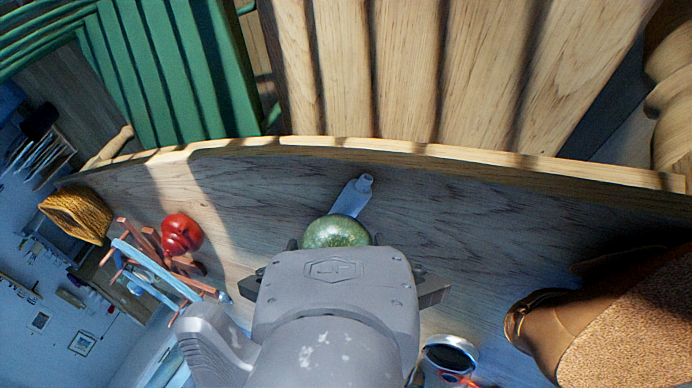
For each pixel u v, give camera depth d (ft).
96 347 10.939
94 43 1.191
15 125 4.923
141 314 8.980
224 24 0.772
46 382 10.090
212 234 1.460
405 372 0.287
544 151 0.359
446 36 0.348
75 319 9.559
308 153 0.597
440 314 0.654
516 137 0.403
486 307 0.473
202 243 1.517
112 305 10.050
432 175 0.364
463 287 0.503
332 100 0.837
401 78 0.551
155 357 9.040
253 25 1.311
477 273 0.435
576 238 0.196
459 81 0.420
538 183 0.211
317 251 0.492
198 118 1.505
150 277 3.229
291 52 0.740
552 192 0.195
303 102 0.948
